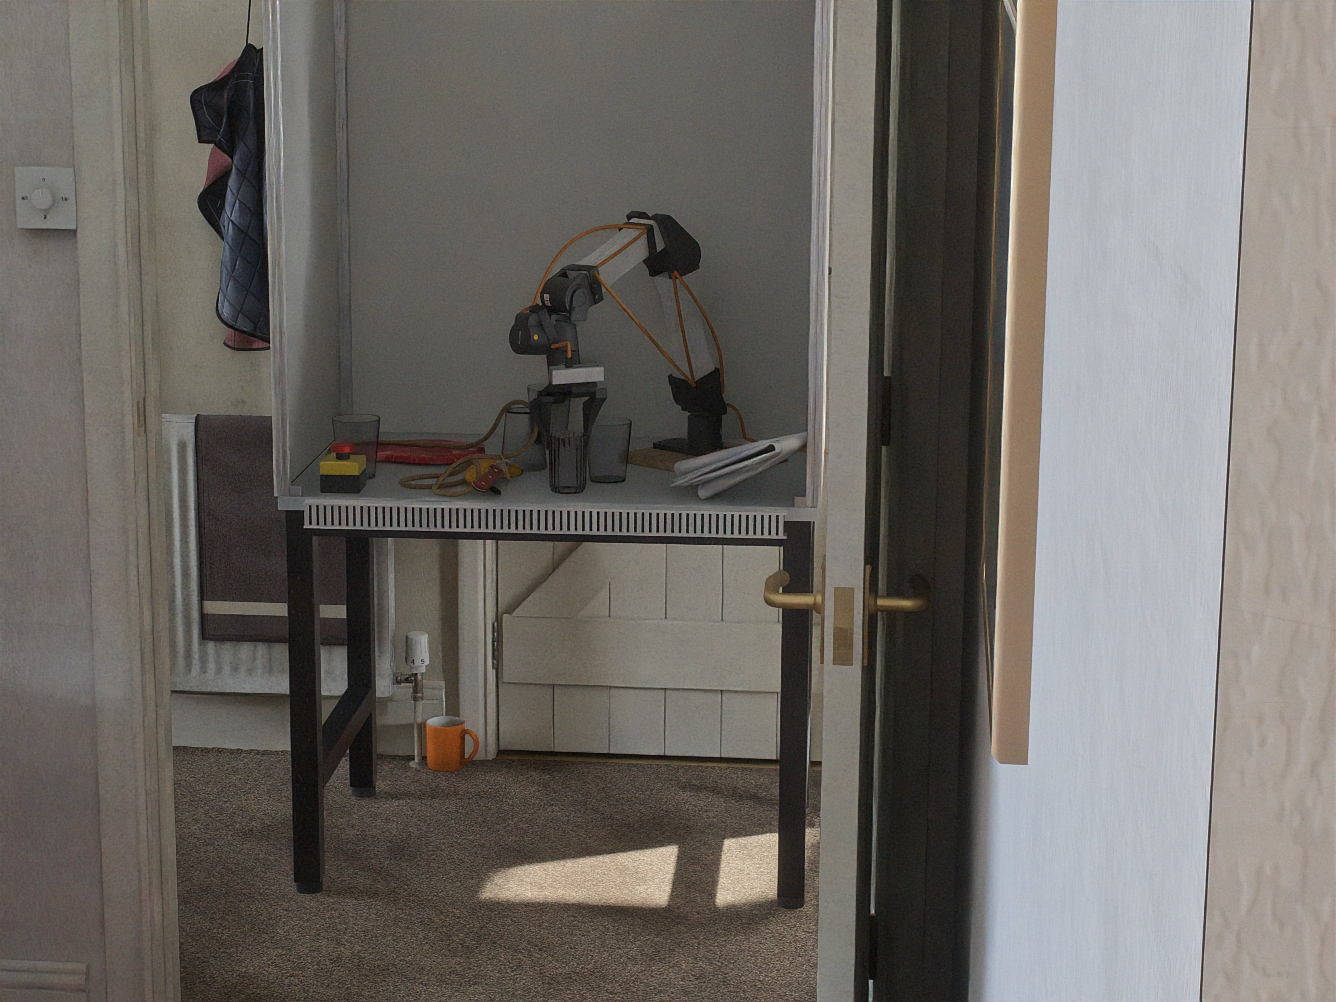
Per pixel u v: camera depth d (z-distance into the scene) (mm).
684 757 5473
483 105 4980
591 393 4541
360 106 4996
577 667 5416
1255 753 596
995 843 2069
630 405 5080
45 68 3689
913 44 3558
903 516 3690
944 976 3838
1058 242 1347
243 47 5217
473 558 5370
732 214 4991
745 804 5196
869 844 3681
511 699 5463
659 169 4983
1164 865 701
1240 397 580
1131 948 797
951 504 3694
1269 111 567
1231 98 595
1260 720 595
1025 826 1544
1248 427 581
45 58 3686
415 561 5401
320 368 4892
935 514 3680
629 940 4497
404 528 4507
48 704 3883
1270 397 580
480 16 4946
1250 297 576
